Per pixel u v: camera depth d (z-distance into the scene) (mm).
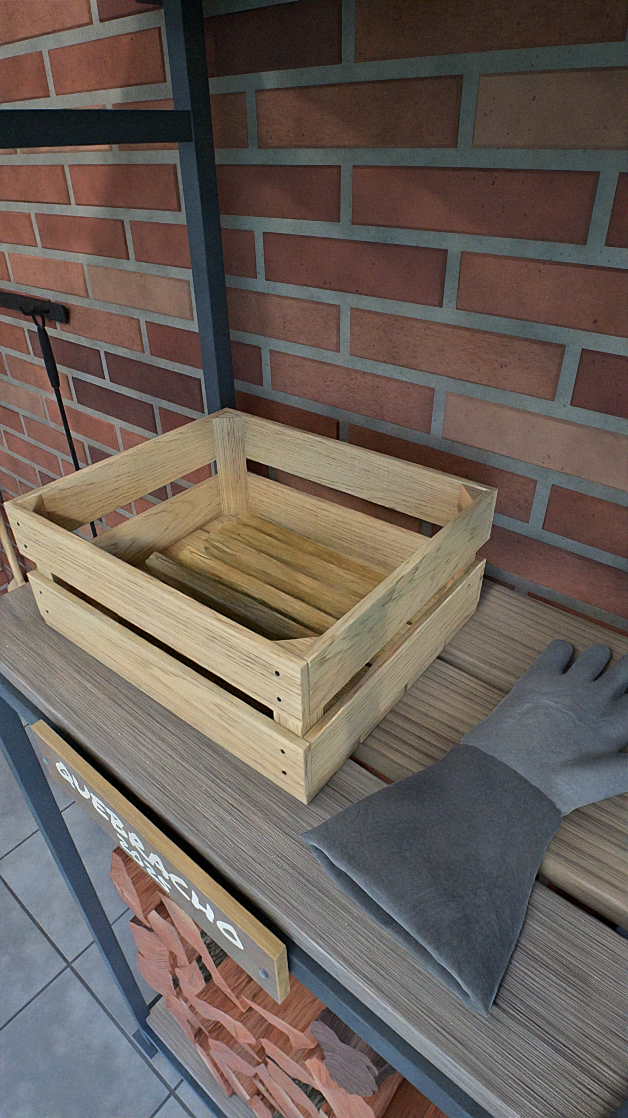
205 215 721
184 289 860
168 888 485
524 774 467
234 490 802
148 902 906
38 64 846
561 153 500
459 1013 360
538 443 625
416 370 683
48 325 1141
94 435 1213
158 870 479
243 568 682
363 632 450
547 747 486
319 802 480
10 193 1030
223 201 746
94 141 593
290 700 416
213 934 460
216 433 755
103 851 1773
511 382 615
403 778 510
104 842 1796
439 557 521
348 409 767
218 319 792
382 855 407
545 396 599
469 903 383
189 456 736
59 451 1347
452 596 585
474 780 462
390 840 418
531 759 477
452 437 687
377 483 663
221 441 761
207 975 944
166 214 822
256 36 621
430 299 630
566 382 582
